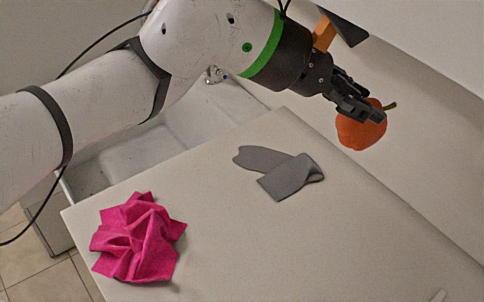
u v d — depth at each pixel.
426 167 0.866
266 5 0.550
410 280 0.816
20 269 1.853
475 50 0.314
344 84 0.631
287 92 1.177
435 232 0.896
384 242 0.883
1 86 1.328
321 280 0.825
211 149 1.090
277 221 0.929
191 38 0.519
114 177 1.517
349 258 0.859
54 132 0.448
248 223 0.927
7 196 0.401
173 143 1.639
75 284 1.809
